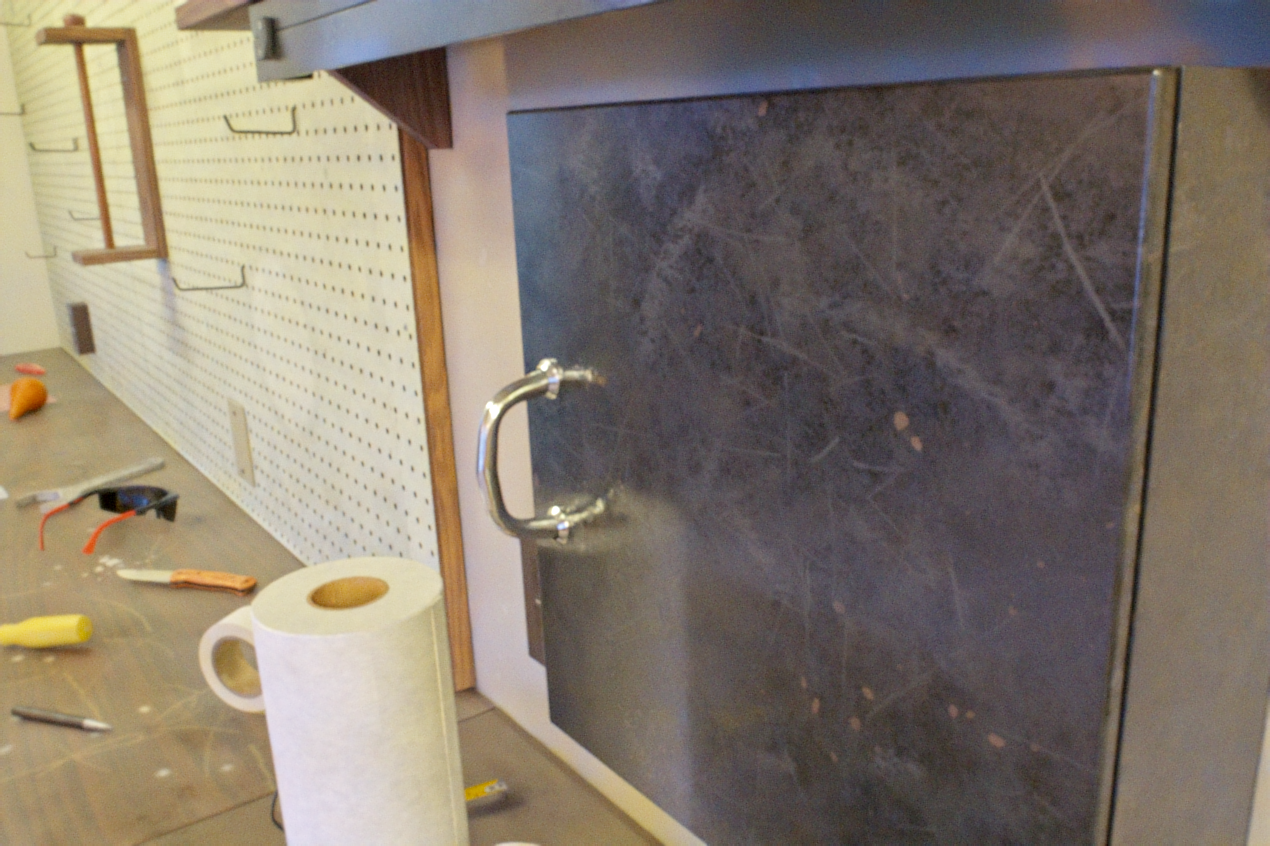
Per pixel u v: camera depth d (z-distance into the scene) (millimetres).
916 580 365
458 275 880
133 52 1523
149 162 1566
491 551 930
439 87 825
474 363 887
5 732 963
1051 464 312
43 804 853
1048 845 339
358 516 1119
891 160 339
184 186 1457
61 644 1122
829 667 410
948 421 340
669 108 424
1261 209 310
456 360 914
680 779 514
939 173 325
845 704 406
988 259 316
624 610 526
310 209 1061
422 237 893
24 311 2846
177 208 1513
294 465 1275
